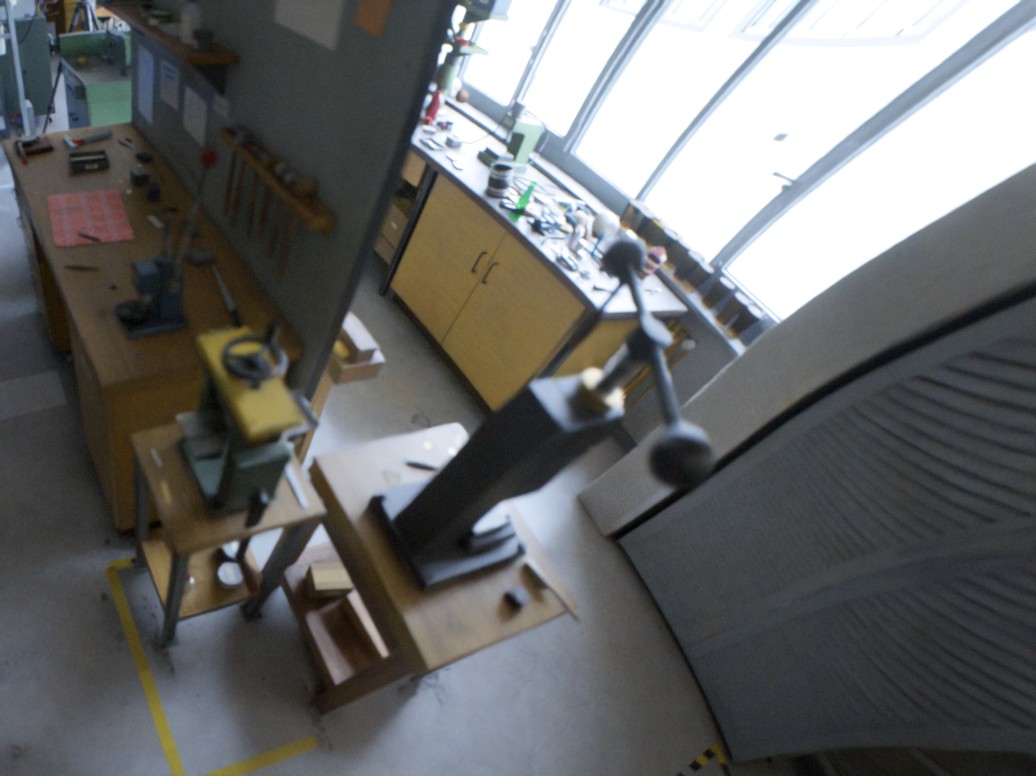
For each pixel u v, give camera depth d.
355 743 1.817
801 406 1.303
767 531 1.451
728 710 1.753
